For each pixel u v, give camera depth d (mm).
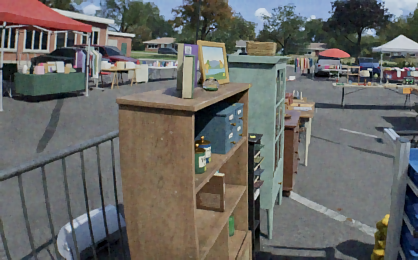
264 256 1812
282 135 2722
